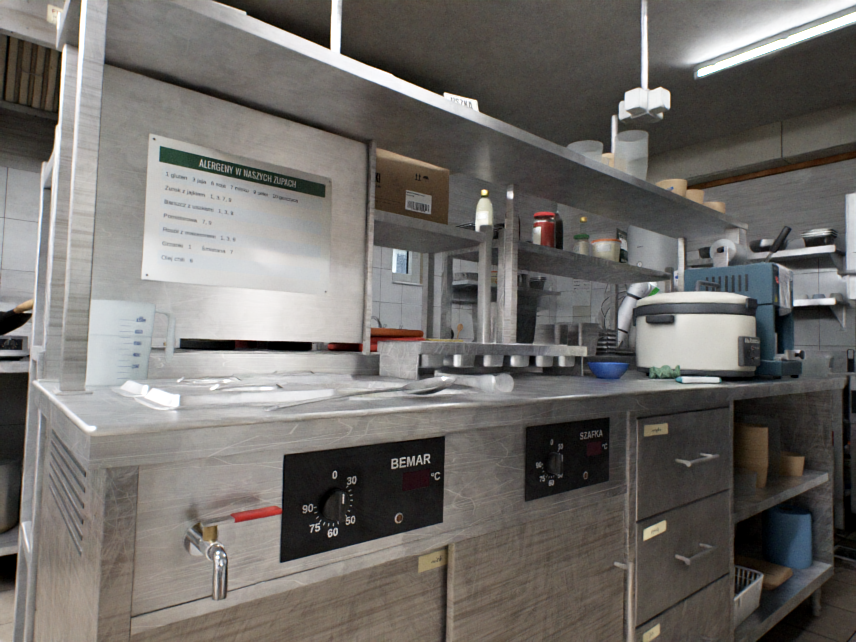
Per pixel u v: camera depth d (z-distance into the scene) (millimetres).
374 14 2659
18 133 2669
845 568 2513
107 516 537
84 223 793
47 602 846
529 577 953
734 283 1916
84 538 613
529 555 954
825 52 2892
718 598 1418
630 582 1094
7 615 1902
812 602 2061
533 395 951
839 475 3006
